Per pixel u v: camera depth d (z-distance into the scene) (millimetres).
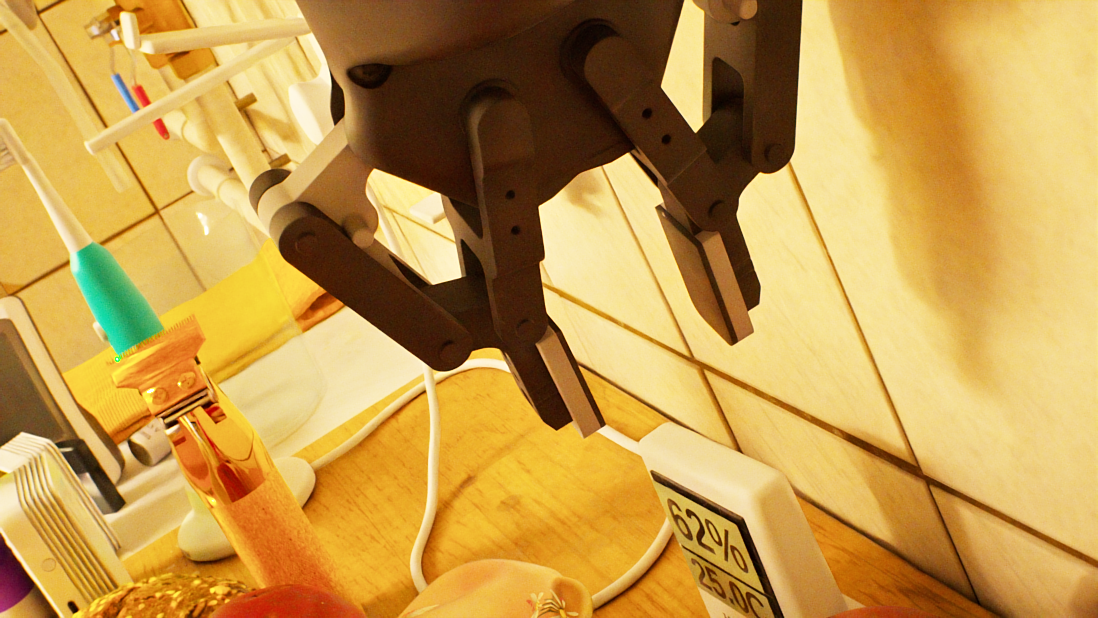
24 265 1390
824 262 457
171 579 707
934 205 378
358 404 1015
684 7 444
